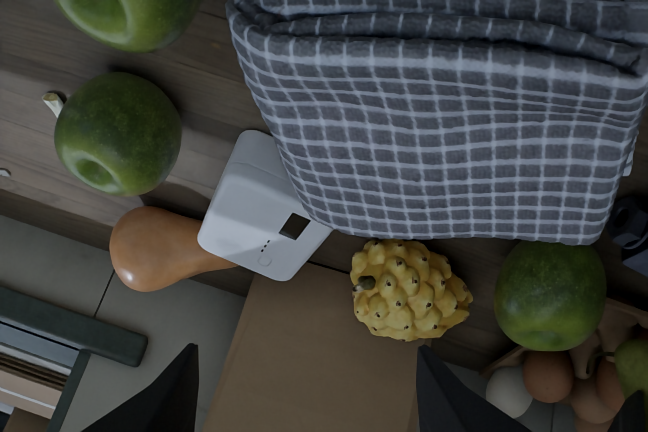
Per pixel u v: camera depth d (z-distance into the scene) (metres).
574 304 0.388
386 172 0.305
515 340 0.427
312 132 0.296
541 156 0.278
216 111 0.418
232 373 0.502
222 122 0.427
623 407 0.353
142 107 0.379
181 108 0.426
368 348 0.525
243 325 0.525
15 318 0.605
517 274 0.406
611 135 0.259
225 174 0.408
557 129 0.265
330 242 0.522
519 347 0.547
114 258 0.515
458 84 0.241
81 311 0.631
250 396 0.495
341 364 0.516
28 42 0.409
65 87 0.440
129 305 0.642
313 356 0.516
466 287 0.478
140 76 0.409
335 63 0.245
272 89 0.277
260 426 0.486
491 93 0.242
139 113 0.376
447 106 0.258
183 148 0.465
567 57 0.217
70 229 0.641
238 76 0.385
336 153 0.302
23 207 0.628
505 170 0.289
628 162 0.323
